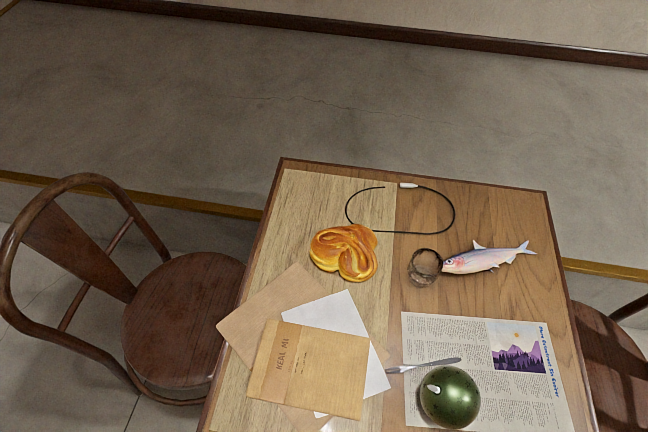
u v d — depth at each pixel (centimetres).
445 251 89.2
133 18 214.4
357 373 72.7
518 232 92.6
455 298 82.6
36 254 171.3
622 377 102.3
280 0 200.6
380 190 99.1
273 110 172.6
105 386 140.8
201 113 170.6
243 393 71.0
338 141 162.2
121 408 136.8
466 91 182.9
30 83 180.3
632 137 166.9
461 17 191.9
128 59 192.5
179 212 145.4
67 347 91.1
